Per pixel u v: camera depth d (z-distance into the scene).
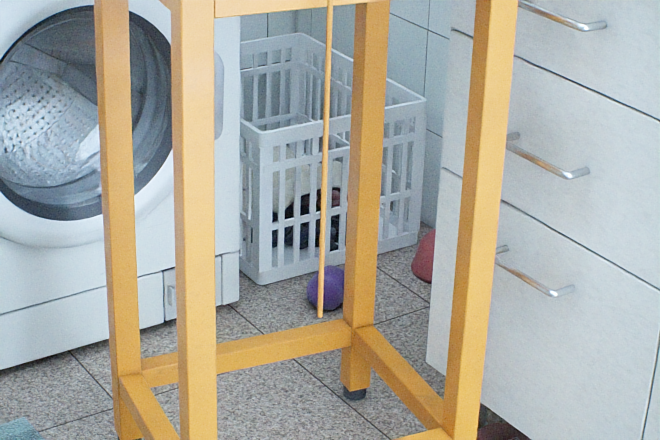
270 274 2.423
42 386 2.099
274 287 2.421
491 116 1.571
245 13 1.382
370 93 1.865
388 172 2.482
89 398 2.074
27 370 2.139
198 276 1.492
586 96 1.559
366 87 1.858
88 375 2.134
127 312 1.847
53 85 2.419
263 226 2.372
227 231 2.262
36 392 2.082
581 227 1.620
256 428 2.018
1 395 2.070
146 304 2.226
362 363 2.066
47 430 1.990
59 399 2.068
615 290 1.593
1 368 2.106
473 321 1.696
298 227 2.417
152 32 1.992
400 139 2.464
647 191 1.510
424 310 2.362
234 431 2.009
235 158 2.212
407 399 1.891
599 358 1.646
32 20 1.854
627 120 1.511
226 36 2.107
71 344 2.168
